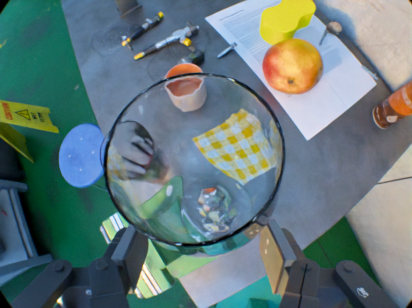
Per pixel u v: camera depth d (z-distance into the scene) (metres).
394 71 0.446
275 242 0.096
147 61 0.537
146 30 0.559
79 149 0.920
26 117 1.198
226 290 0.404
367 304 0.052
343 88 0.484
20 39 1.795
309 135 0.464
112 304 0.052
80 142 0.927
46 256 1.173
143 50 0.527
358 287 0.060
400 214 0.668
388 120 0.412
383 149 0.443
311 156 0.454
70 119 1.465
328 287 0.068
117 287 0.065
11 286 1.195
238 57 0.520
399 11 0.347
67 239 1.264
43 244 1.262
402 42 0.381
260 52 0.519
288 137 0.467
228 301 1.114
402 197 0.626
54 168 1.387
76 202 1.319
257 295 1.110
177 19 0.565
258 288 1.121
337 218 0.419
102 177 1.346
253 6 0.560
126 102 0.514
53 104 1.515
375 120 0.456
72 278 0.067
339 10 0.499
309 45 0.393
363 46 0.502
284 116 0.478
